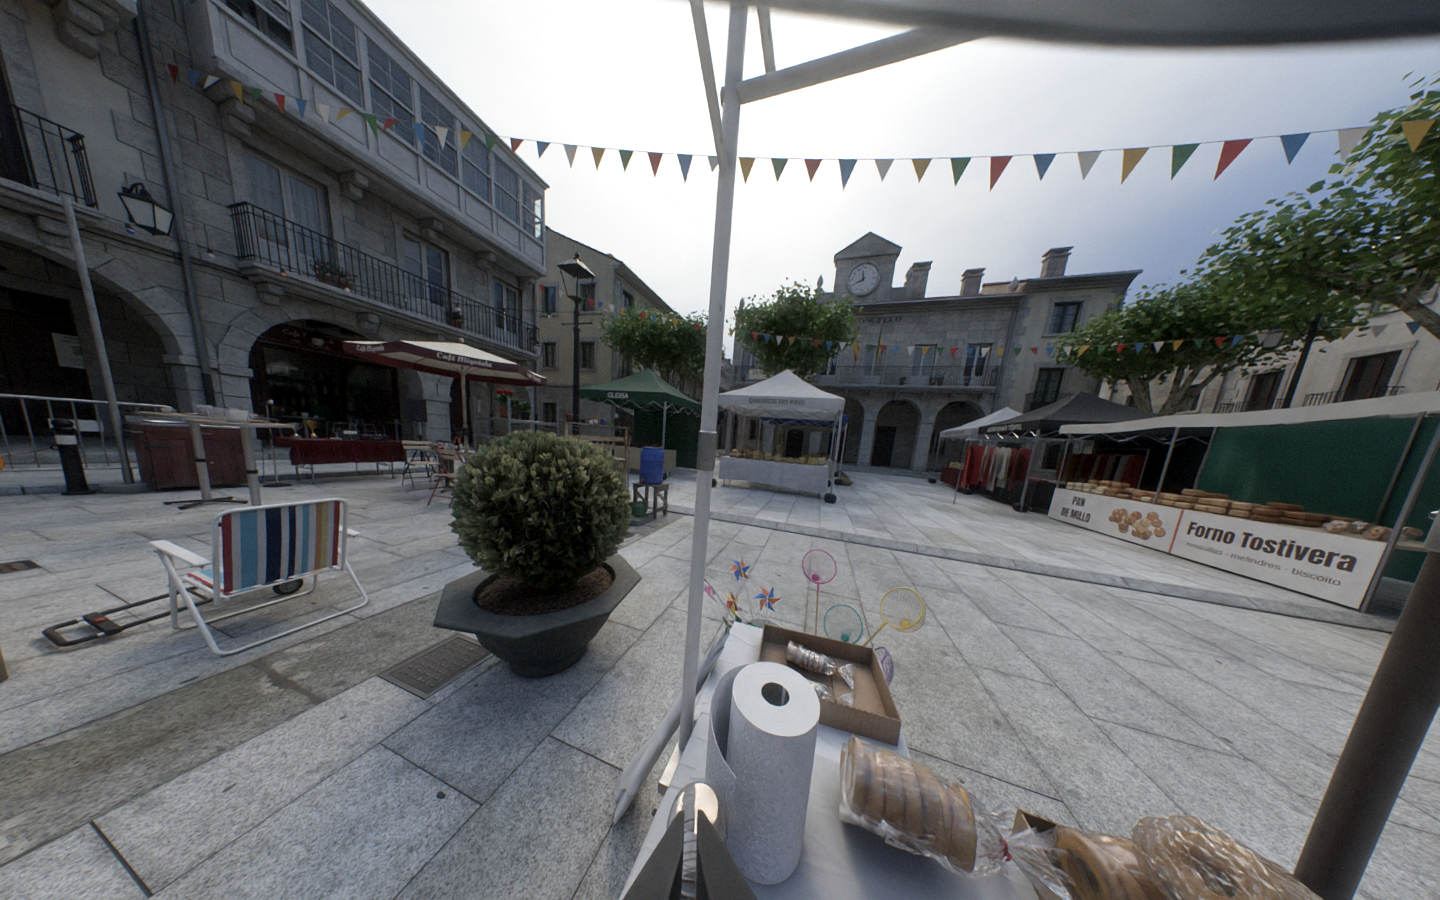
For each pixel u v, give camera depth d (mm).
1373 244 6480
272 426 3304
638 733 1367
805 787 407
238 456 4563
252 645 1683
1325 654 2527
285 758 1177
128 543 2708
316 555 1930
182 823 987
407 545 3103
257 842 955
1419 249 5765
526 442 1410
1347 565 3278
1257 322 8593
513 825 1029
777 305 11578
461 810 1058
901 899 408
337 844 959
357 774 1141
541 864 945
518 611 1493
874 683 918
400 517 3903
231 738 1235
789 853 410
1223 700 1904
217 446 4404
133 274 5215
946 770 1326
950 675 1896
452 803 1075
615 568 1951
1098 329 10955
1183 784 1368
